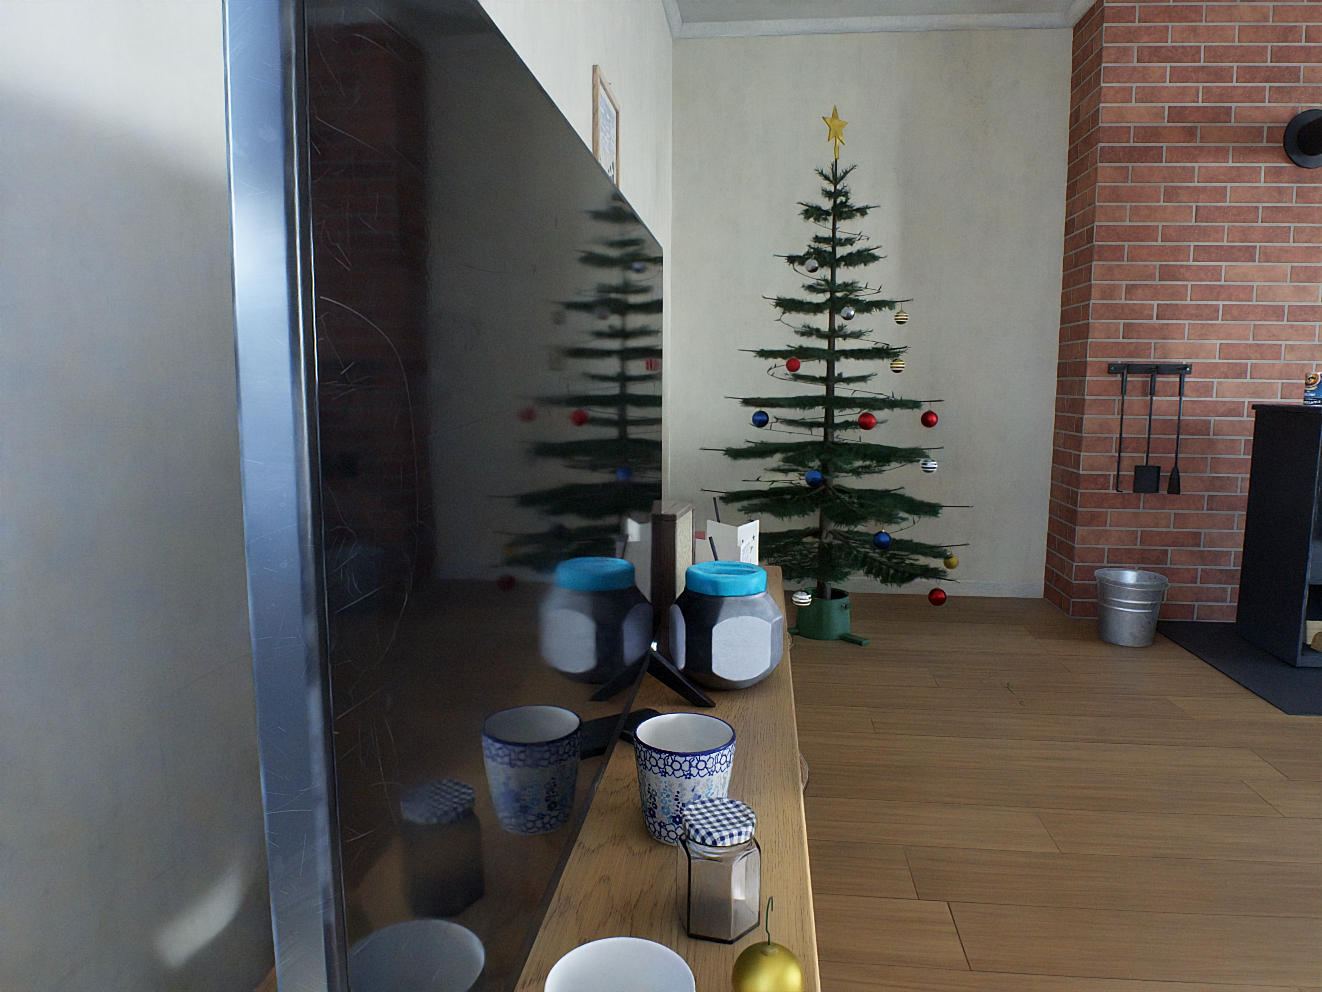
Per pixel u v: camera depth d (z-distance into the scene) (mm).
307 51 257
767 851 774
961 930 1461
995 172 3596
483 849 444
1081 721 2386
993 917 1497
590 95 2020
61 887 508
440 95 364
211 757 657
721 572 1205
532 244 516
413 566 348
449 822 394
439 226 367
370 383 306
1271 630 2942
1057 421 3652
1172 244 3226
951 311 3690
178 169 604
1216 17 3103
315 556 272
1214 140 3159
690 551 1380
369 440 307
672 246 3801
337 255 280
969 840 1758
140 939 577
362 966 306
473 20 401
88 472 529
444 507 382
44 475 494
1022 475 3740
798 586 3916
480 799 439
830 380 3012
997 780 2029
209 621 653
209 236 642
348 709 294
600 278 731
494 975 466
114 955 552
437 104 361
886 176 3653
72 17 501
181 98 603
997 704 2519
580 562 675
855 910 1522
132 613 570
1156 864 1657
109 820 549
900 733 2311
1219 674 2768
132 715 570
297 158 255
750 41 3650
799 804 863
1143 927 1459
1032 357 3673
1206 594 3372
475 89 407
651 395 1083
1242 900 1530
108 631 548
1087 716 2422
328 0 267
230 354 673
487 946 453
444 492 381
